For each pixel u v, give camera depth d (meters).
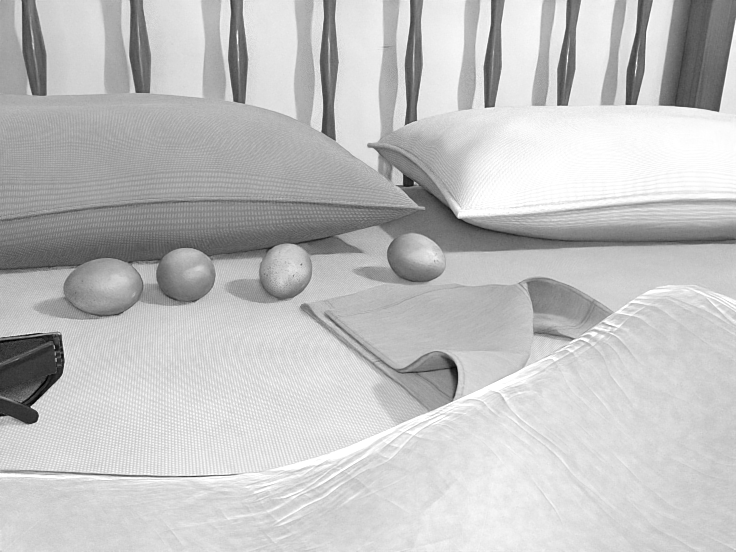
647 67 1.322
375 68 1.177
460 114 0.915
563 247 0.766
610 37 1.282
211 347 0.472
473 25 1.202
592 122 0.765
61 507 0.267
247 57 1.059
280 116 0.739
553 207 0.696
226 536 0.276
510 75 1.249
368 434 0.367
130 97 0.795
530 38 1.239
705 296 0.330
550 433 0.292
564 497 0.277
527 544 0.261
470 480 0.273
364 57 1.166
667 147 0.743
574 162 0.714
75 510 0.268
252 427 0.372
